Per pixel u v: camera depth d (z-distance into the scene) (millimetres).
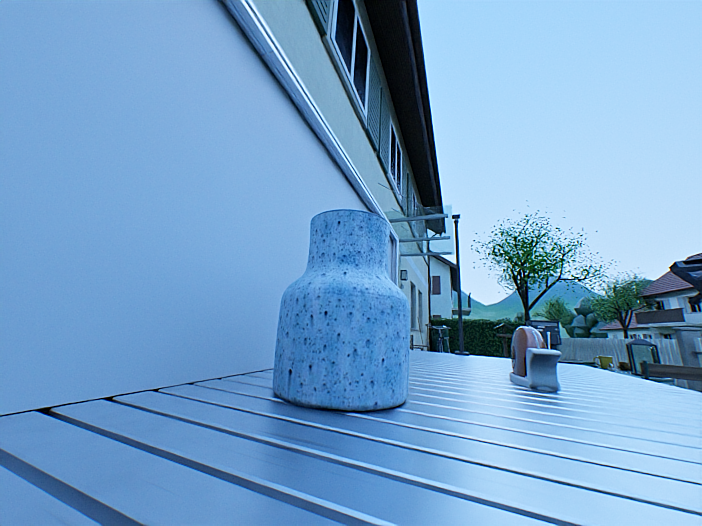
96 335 265
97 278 267
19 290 219
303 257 628
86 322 258
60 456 156
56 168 243
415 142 6311
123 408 242
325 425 232
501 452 200
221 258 409
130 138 300
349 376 276
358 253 342
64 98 250
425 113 5348
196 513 117
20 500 118
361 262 339
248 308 457
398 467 168
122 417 221
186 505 121
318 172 715
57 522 107
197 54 384
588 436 247
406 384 320
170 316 333
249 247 465
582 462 191
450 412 296
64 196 247
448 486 151
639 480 171
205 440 188
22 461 152
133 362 294
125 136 295
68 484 133
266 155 518
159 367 319
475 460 186
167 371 327
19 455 156
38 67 235
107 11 284
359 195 1018
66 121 250
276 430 214
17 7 225
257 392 329
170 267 336
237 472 152
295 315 310
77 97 259
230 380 392
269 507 124
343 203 868
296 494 136
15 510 112
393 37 4075
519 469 177
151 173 319
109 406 245
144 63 317
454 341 9962
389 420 256
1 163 213
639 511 138
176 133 350
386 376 290
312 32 2315
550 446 217
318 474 154
